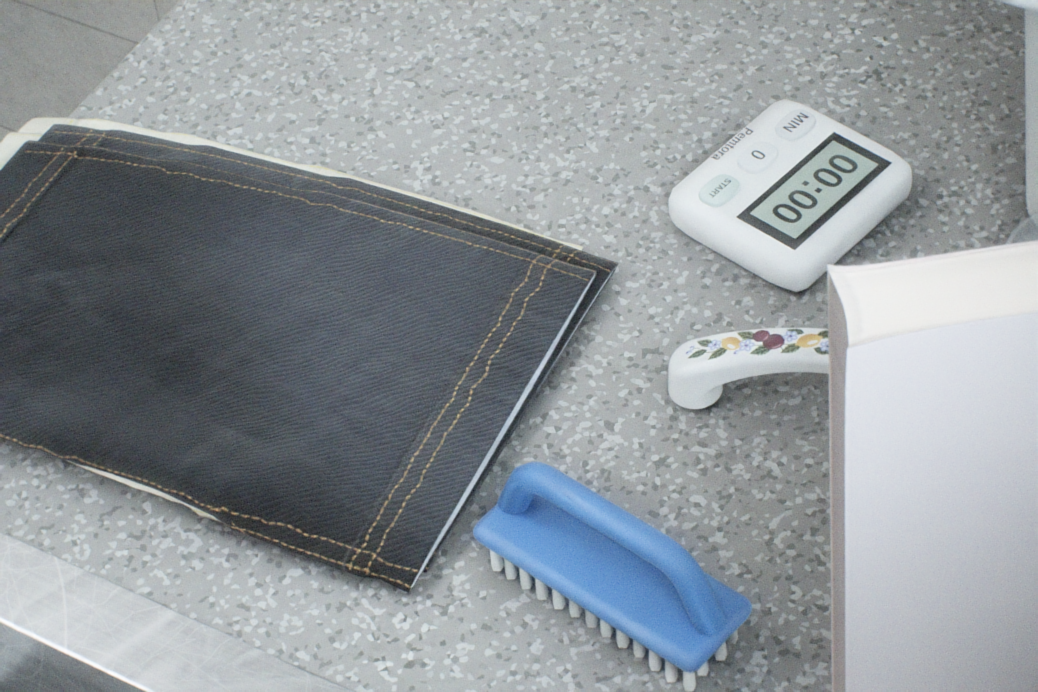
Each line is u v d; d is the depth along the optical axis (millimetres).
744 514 890
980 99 1010
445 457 904
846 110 1012
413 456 905
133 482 913
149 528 909
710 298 955
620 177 1000
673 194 971
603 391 931
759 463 904
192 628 878
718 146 1006
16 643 892
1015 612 774
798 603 864
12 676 909
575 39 1052
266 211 989
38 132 1042
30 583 896
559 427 922
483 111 1030
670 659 833
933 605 768
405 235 974
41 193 1006
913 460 720
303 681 860
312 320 950
